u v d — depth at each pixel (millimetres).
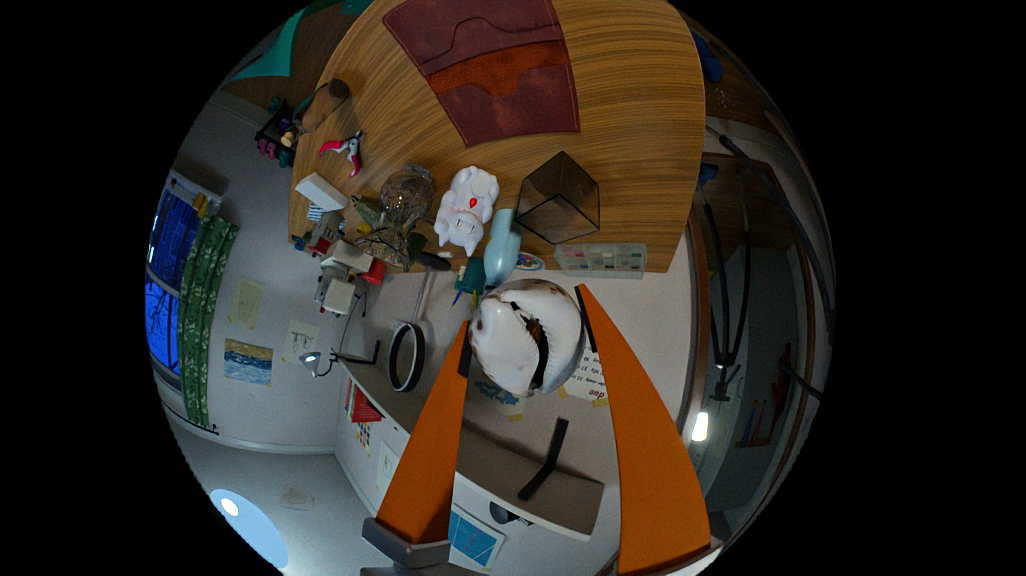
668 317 374
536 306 69
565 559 254
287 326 940
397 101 159
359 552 368
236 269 633
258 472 437
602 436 377
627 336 421
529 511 243
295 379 961
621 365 53
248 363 692
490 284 327
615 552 201
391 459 723
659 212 232
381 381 779
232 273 611
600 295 487
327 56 316
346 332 1293
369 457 828
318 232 440
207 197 322
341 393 1205
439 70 121
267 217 761
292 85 389
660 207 223
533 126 174
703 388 264
